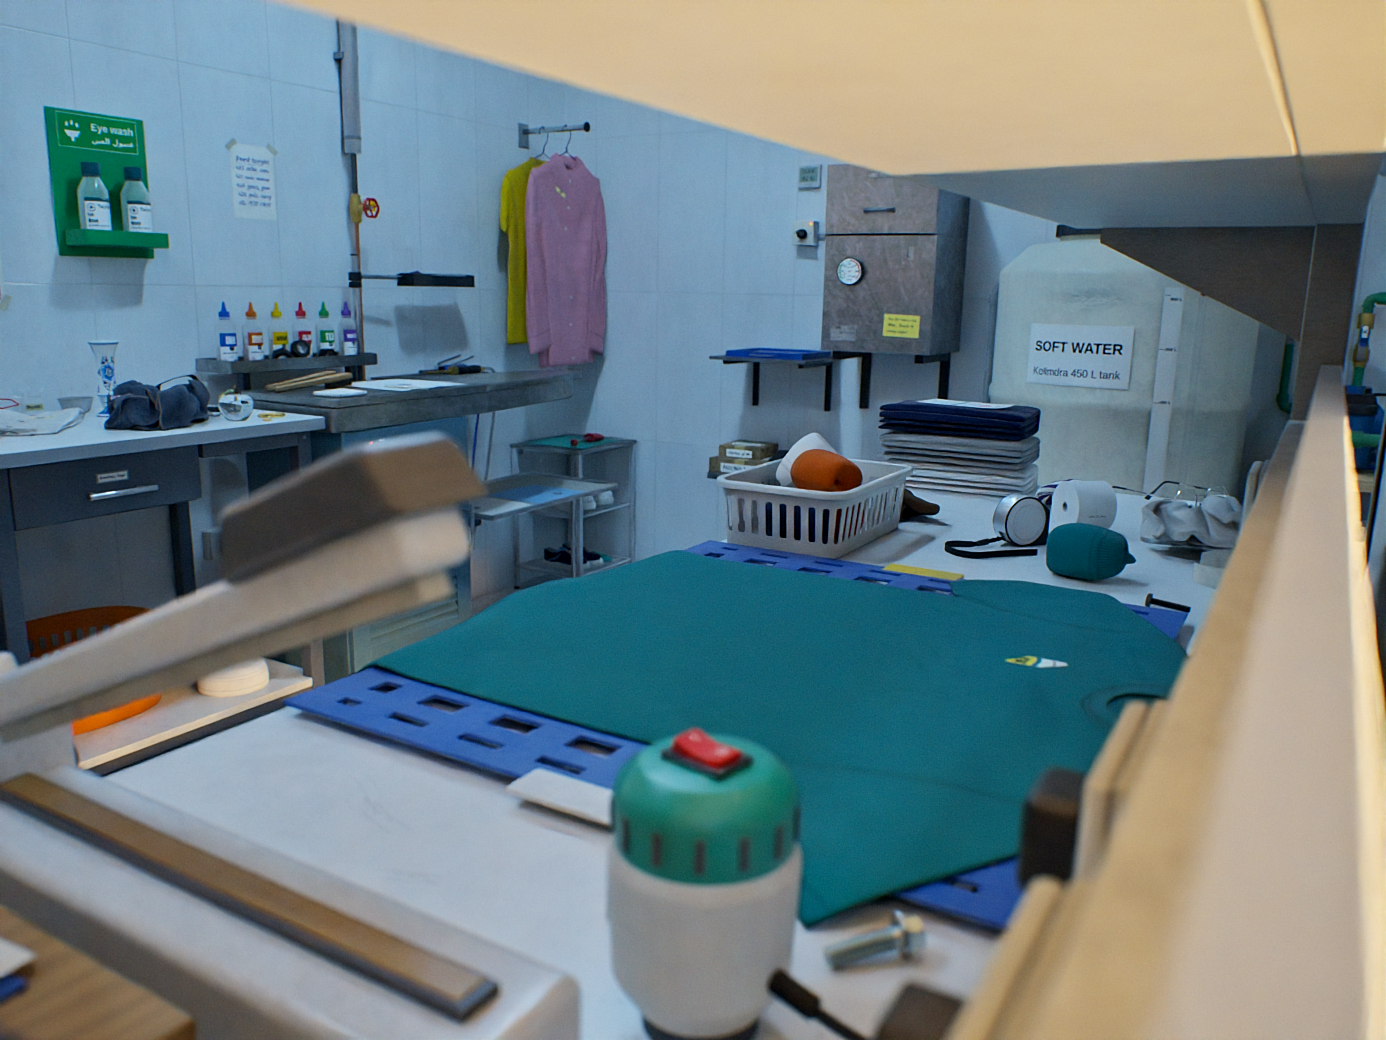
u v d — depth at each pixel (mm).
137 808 548
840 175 3445
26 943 423
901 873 585
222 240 3082
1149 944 190
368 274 3562
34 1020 378
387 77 3524
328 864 616
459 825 664
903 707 820
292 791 704
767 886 439
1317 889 106
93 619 2713
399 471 354
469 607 3308
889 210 3354
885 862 595
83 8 2664
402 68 3574
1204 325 2722
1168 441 2779
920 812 654
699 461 4300
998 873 595
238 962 425
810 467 1370
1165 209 890
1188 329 2717
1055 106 422
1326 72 348
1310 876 109
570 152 4356
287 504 370
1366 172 609
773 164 3912
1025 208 910
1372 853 114
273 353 3100
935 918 573
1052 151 552
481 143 3941
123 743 2396
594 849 638
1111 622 1045
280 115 3194
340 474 353
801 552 1349
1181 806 242
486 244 4033
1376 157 546
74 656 477
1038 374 2895
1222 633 369
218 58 2997
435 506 355
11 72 2541
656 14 293
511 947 541
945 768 716
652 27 308
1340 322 1016
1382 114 422
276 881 484
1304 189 709
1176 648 971
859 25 301
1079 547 1242
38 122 2608
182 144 2938
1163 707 397
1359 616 201
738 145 3970
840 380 3927
